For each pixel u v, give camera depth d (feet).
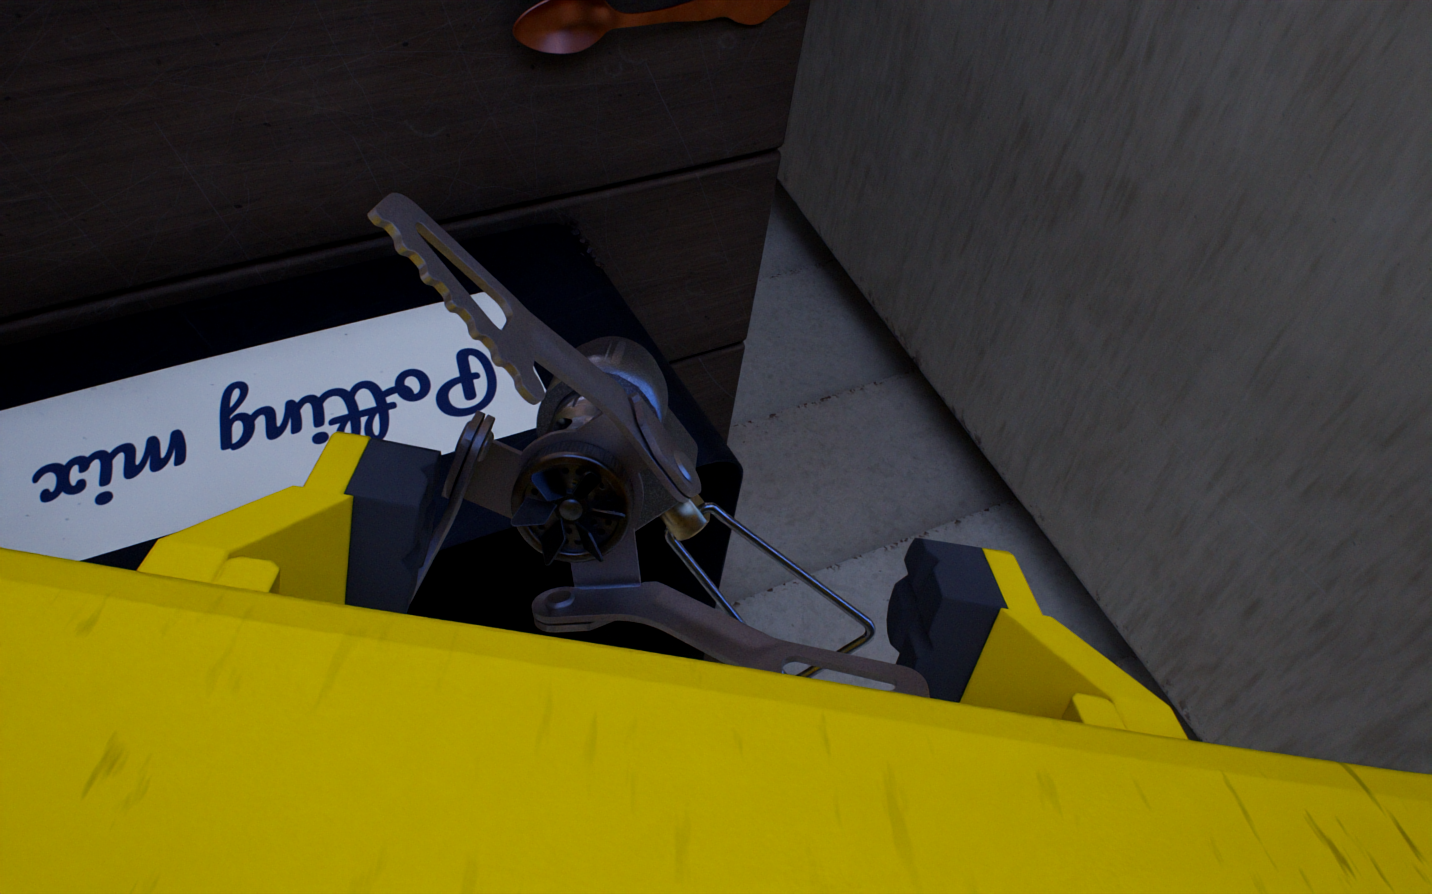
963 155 2.499
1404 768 1.862
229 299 1.349
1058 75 2.163
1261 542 2.023
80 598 0.325
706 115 1.503
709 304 1.806
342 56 1.209
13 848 0.253
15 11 1.024
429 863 0.277
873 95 2.759
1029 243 2.377
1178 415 2.124
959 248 2.607
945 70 2.475
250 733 0.298
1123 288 2.163
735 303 1.835
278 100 1.214
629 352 0.650
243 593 0.347
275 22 1.147
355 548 0.466
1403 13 1.516
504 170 1.421
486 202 1.447
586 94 1.390
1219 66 1.820
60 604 0.321
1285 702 2.074
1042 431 2.514
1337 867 0.349
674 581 1.652
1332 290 1.744
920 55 2.543
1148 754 0.378
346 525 0.456
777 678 0.370
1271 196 1.800
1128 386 2.225
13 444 1.175
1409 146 1.562
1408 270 1.616
